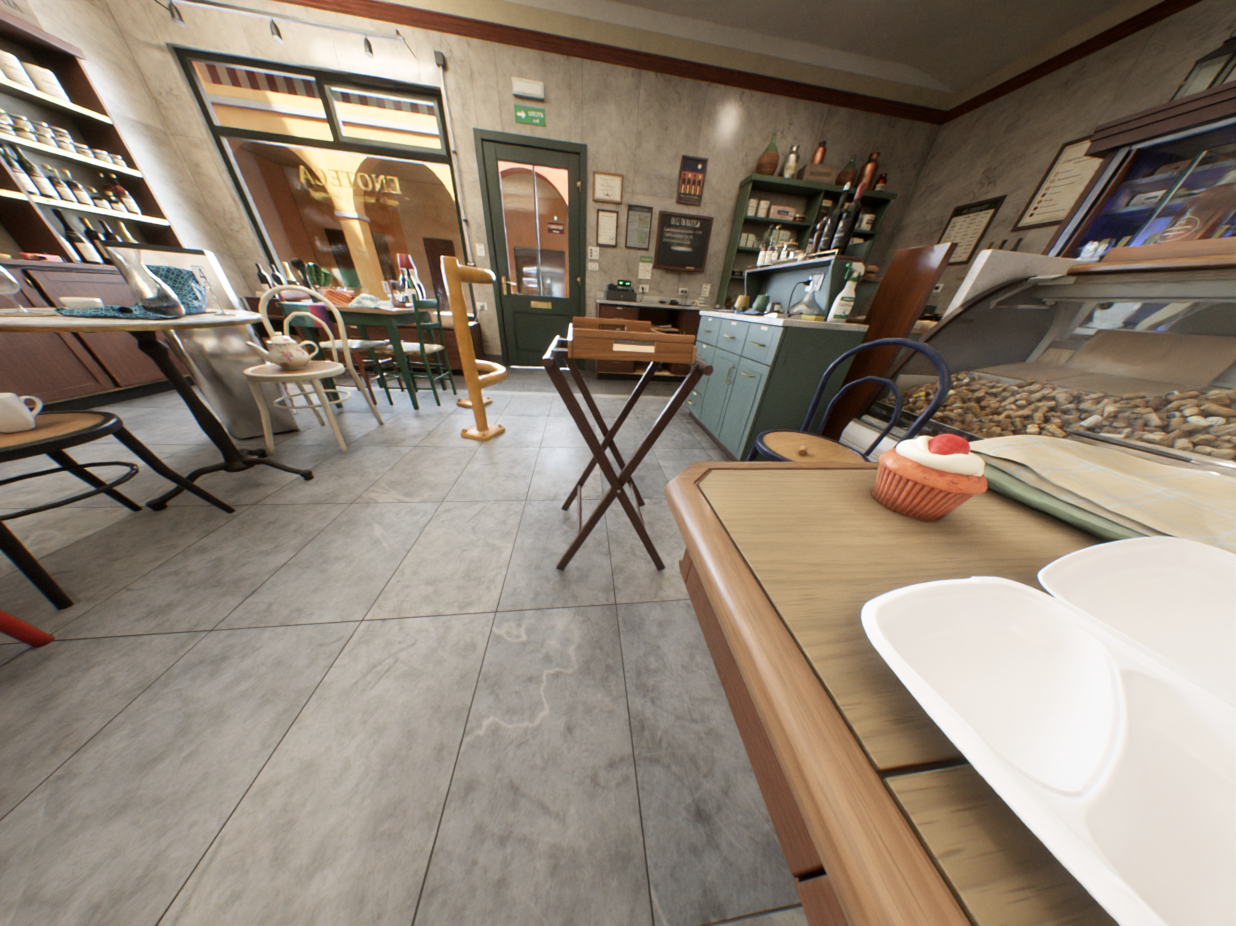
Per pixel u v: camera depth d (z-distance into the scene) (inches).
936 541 9.67
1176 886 3.76
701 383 91.39
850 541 9.38
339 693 28.47
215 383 63.62
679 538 50.62
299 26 96.70
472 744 25.91
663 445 83.56
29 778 22.55
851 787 4.47
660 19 104.46
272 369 61.93
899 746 4.93
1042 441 13.58
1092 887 3.31
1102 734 4.67
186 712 26.51
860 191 54.34
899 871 3.81
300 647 31.79
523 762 25.13
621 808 23.23
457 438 78.69
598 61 107.77
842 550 9.00
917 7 95.69
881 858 3.90
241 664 30.04
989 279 49.25
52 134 77.60
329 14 96.18
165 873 19.41
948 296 125.47
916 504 10.38
